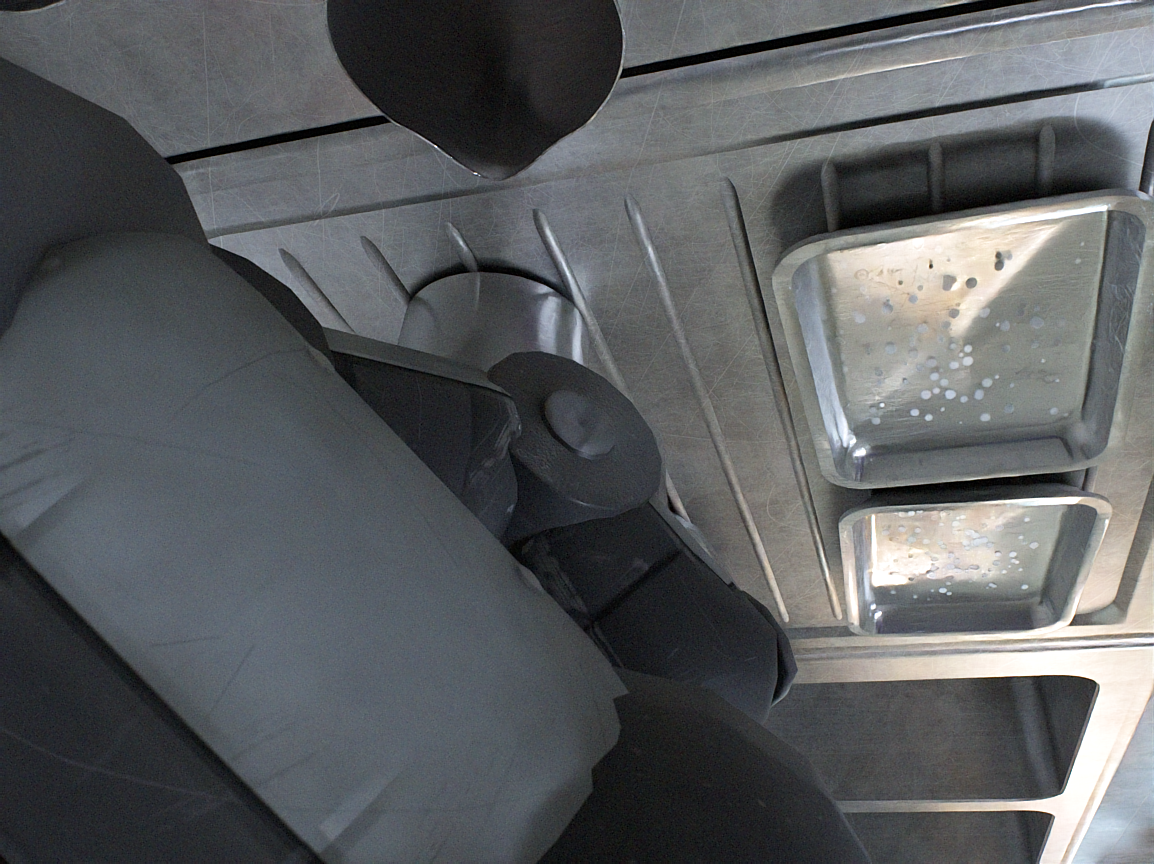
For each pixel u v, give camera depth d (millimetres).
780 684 131
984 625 866
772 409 641
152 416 51
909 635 881
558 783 54
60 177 56
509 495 119
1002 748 1464
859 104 432
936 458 654
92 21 414
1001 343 568
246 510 52
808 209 494
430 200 499
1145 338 525
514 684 55
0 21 416
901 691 1537
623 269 537
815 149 462
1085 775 1300
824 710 1554
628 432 133
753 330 575
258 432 54
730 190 483
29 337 50
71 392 50
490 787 52
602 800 55
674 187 486
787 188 483
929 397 616
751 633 122
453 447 114
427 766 51
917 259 514
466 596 57
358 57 302
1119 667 971
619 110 439
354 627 52
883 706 1534
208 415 53
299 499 53
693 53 414
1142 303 502
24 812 50
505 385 125
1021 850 1901
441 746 52
